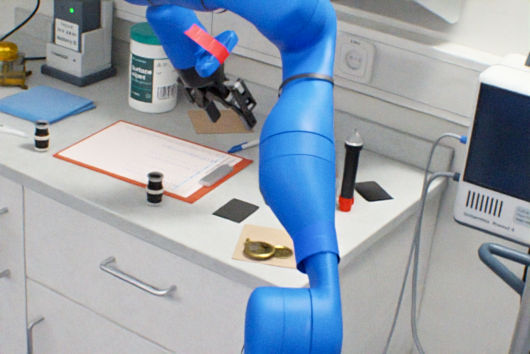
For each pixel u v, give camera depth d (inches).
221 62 61.28
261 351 42.43
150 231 66.51
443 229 80.31
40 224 73.64
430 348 84.79
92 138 78.02
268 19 49.28
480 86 53.10
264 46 81.42
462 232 79.40
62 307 75.37
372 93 77.12
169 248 66.01
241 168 75.66
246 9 50.32
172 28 60.43
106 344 73.80
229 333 66.10
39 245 74.52
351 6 78.49
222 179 73.65
